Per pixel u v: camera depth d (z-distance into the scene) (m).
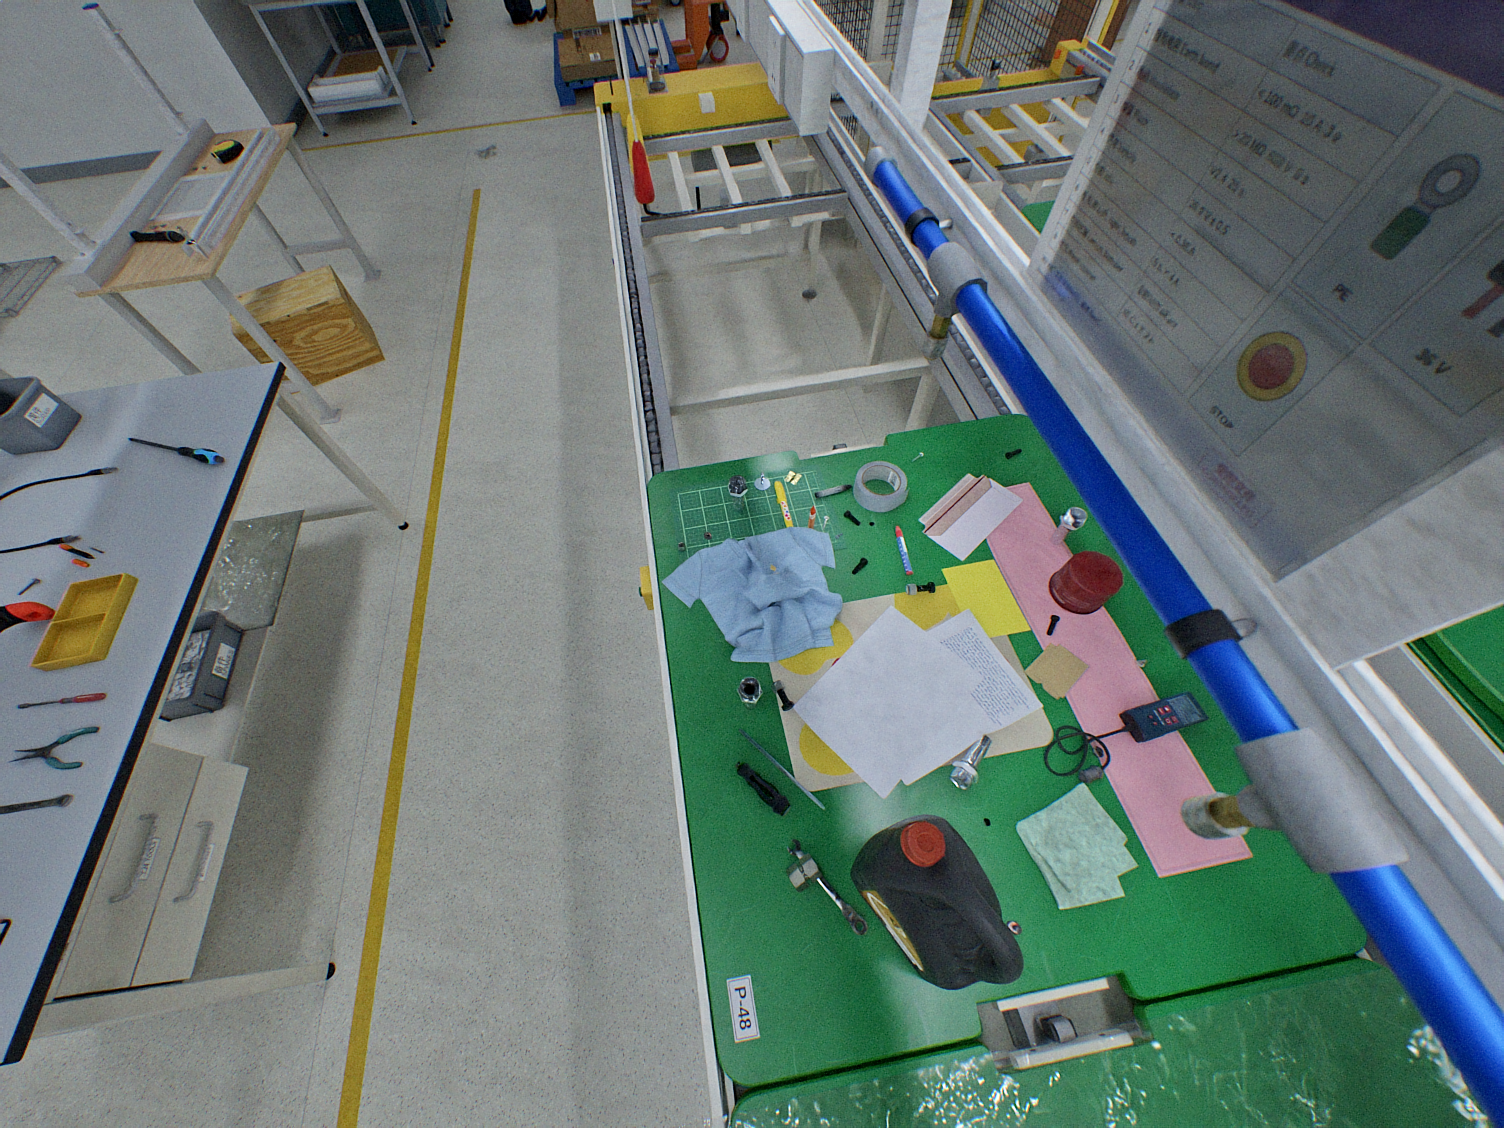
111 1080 1.395
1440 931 0.236
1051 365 0.454
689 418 2.523
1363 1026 0.738
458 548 2.207
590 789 1.702
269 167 2.436
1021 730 0.957
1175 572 0.331
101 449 1.481
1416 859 0.263
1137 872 0.842
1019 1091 0.722
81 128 3.985
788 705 0.978
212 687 1.675
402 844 1.648
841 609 1.089
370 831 1.671
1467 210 0.218
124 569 1.267
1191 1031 0.744
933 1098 0.722
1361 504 0.269
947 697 0.992
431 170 3.971
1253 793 0.297
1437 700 0.969
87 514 1.362
